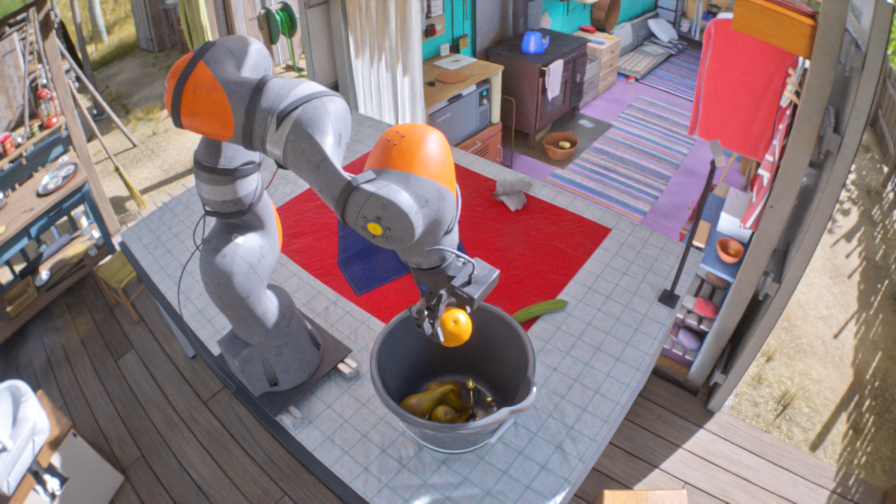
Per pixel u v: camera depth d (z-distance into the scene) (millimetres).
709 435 1916
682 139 3914
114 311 2497
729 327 1857
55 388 2019
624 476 1817
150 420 1973
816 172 1478
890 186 3340
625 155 3681
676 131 4020
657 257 1605
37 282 2346
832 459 1684
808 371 2104
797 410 1939
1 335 1992
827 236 2942
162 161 3827
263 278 1006
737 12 1233
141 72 5964
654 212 3145
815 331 2302
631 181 3411
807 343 2245
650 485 1770
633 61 5052
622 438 1956
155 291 1507
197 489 1736
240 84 670
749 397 2043
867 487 1501
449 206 698
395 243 673
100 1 14295
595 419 1164
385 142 675
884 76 4123
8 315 2121
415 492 1031
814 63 1126
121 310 2506
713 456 1832
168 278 1552
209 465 1834
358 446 1120
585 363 1297
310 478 1836
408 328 1143
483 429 981
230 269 939
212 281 943
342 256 1601
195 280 1546
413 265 754
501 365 1175
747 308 2349
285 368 1163
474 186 1919
